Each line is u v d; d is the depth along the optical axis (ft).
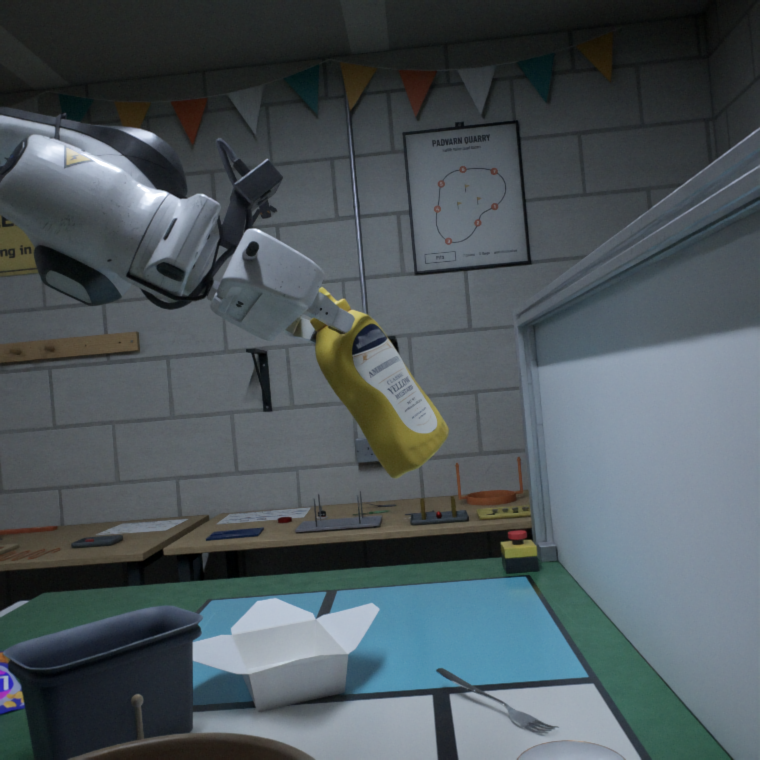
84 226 2.040
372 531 6.993
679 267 2.598
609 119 8.807
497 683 3.289
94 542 7.445
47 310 9.182
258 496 8.999
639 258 2.669
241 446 9.017
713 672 2.608
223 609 4.862
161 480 9.074
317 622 3.843
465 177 8.875
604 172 8.804
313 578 5.503
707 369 2.433
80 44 8.193
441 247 8.883
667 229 2.322
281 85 9.045
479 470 8.845
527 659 3.540
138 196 2.094
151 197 2.106
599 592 4.207
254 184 2.249
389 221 8.945
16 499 9.173
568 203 8.823
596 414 3.928
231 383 9.034
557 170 8.833
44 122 2.440
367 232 8.958
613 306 3.443
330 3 7.786
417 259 8.898
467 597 4.656
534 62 8.710
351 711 3.129
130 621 3.217
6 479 9.183
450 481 8.863
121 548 7.232
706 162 8.736
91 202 2.028
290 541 6.982
